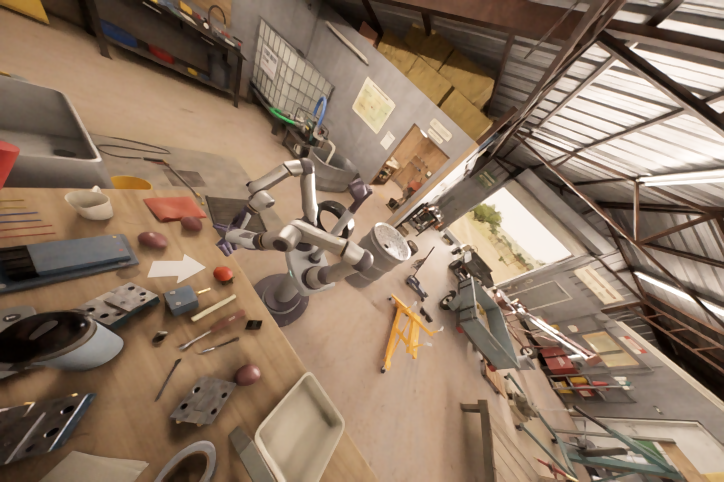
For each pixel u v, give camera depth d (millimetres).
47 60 1510
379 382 1629
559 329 5993
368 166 3555
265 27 2713
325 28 3198
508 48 2020
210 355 516
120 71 1946
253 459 302
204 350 511
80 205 516
